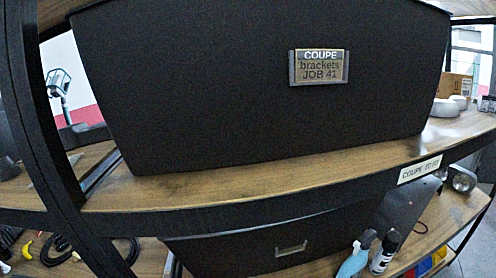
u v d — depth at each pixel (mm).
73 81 1603
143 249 742
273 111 308
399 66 296
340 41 268
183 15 228
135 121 286
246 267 567
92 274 570
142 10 215
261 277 608
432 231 597
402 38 271
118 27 219
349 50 275
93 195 275
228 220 269
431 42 277
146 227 257
